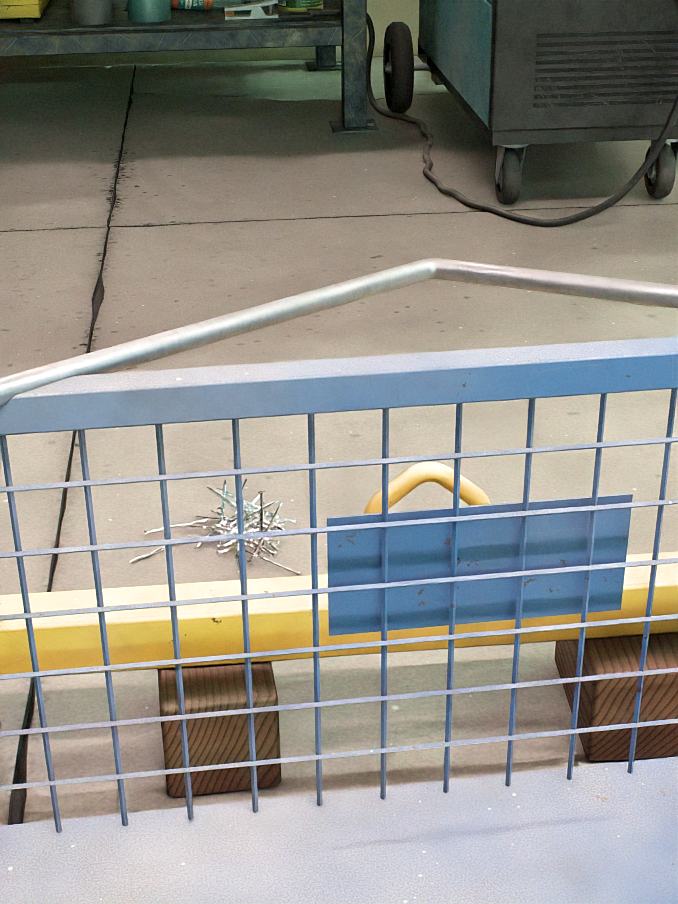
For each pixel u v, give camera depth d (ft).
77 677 3.844
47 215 7.779
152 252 7.168
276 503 4.732
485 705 3.710
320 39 9.170
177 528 4.585
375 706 3.711
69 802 3.380
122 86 10.867
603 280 2.964
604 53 7.144
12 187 8.305
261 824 2.998
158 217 7.718
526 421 5.293
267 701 3.288
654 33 7.122
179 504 4.733
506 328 6.157
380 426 5.268
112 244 7.295
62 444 5.160
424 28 9.239
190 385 2.491
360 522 2.770
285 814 3.026
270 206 7.883
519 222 7.560
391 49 9.577
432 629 3.408
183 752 2.928
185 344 2.691
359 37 9.174
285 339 6.069
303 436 5.198
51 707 3.722
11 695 3.772
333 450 5.090
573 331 6.117
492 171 8.500
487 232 7.406
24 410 2.465
